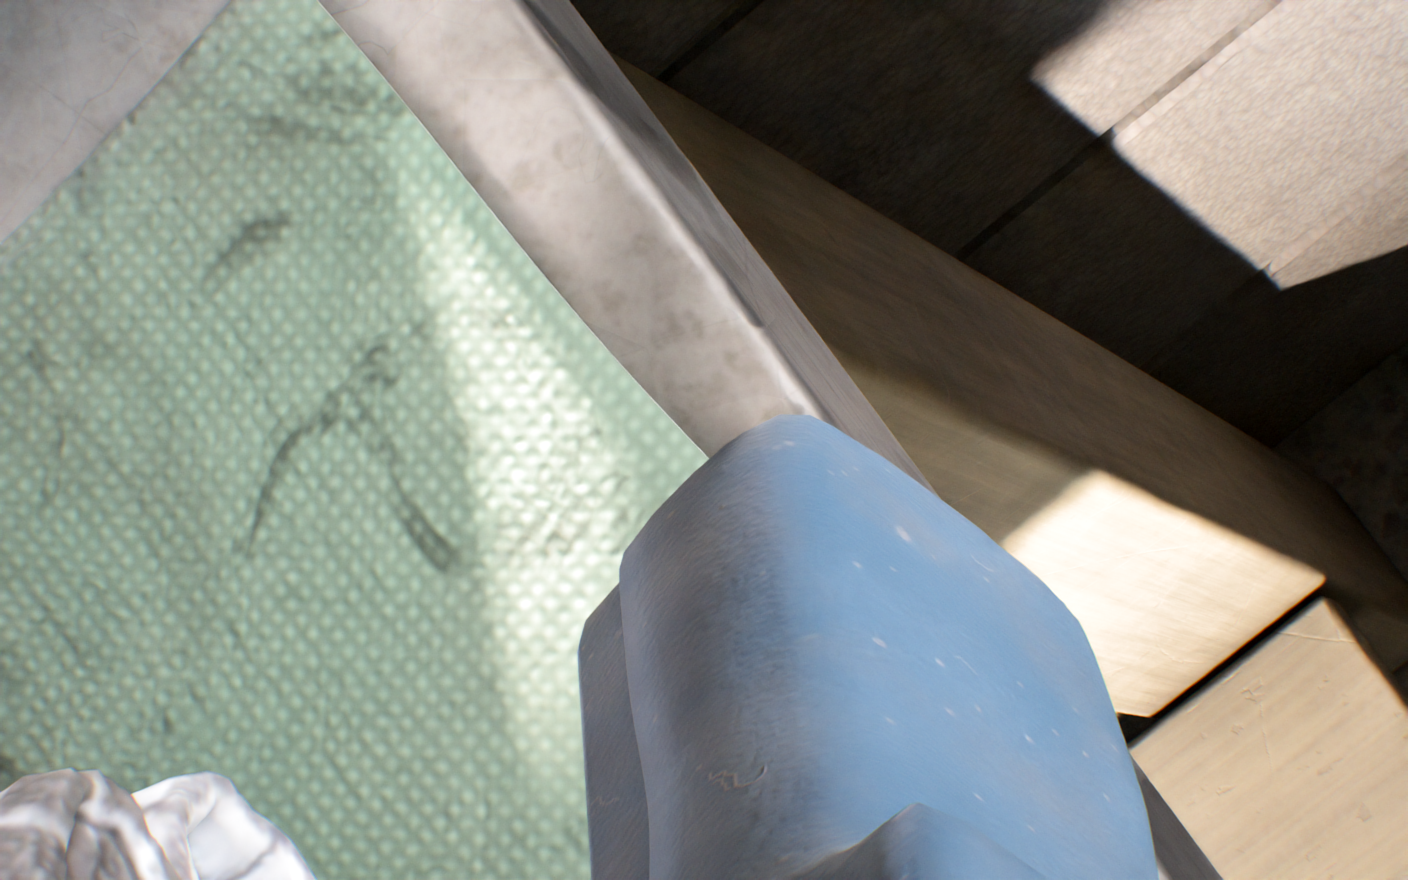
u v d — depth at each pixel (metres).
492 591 0.401
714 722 0.114
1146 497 0.776
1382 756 0.972
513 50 0.409
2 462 0.423
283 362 0.413
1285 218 0.996
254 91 0.418
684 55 0.673
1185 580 0.869
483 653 0.400
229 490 0.413
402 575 0.405
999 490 0.691
